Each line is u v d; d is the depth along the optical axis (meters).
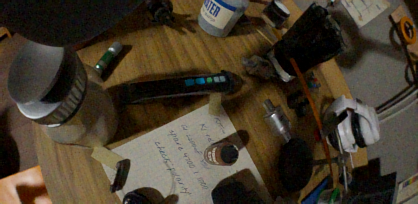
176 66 0.184
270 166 0.176
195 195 0.135
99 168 0.115
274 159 0.182
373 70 0.204
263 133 0.191
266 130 0.194
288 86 0.248
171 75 0.177
